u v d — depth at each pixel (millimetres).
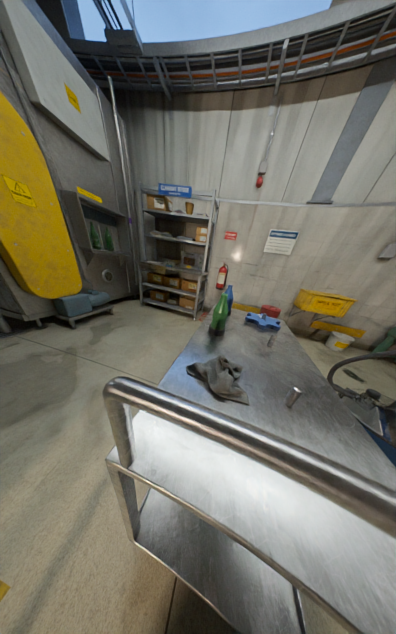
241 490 245
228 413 354
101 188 1965
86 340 1699
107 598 563
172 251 2846
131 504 381
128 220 2448
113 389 152
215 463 268
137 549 628
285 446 126
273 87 1788
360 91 1674
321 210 2035
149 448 273
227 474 258
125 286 2723
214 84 1837
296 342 769
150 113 2155
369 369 2084
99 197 1962
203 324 795
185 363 489
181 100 2021
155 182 2451
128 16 1590
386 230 1973
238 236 2418
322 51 1655
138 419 313
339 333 2511
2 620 544
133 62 1872
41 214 1427
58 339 1651
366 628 190
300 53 1558
